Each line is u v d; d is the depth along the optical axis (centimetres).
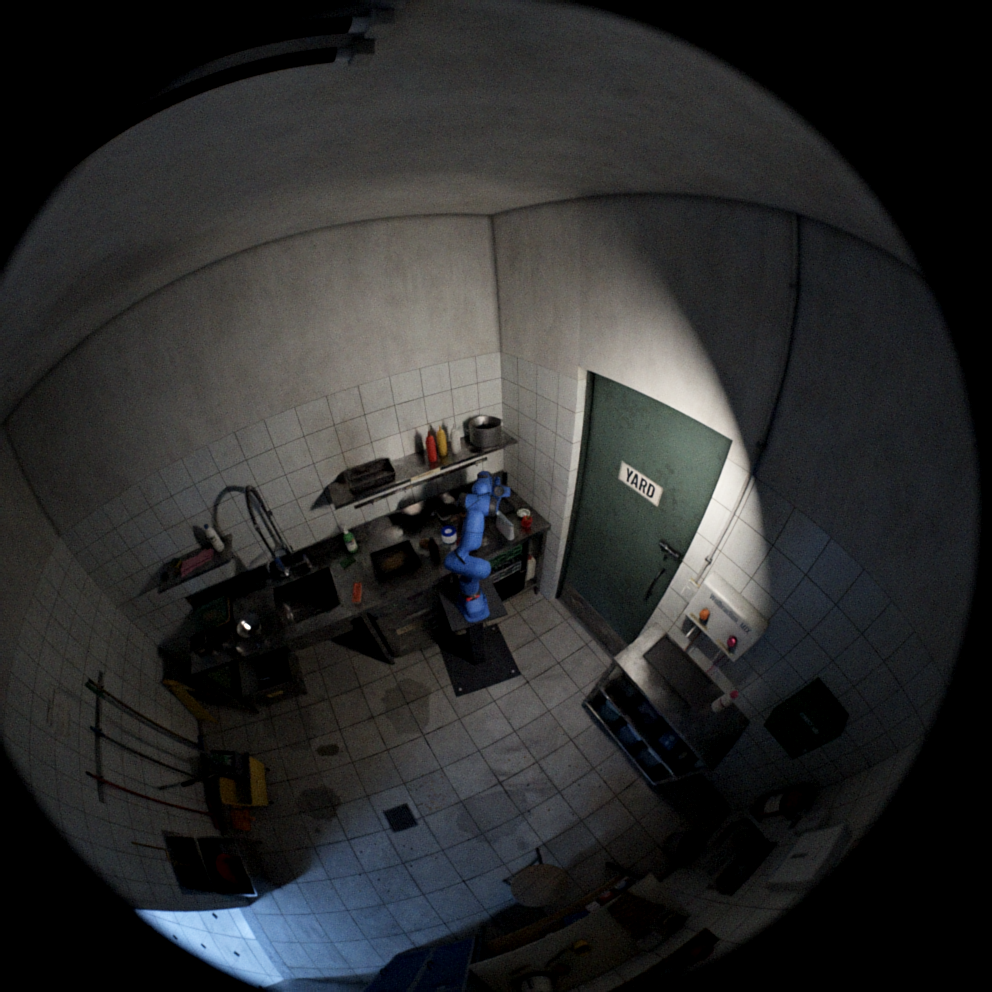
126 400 110.4
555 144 45.3
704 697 125.8
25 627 47.5
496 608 194.4
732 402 90.8
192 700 182.5
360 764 188.5
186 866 55.1
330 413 187.2
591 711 208.9
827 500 63.0
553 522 241.7
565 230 117.9
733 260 61.7
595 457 191.3
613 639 234.3
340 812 155.7
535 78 16.9
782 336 60.4
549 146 47.1
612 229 97.0
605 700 202.1
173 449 143.2
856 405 43.0
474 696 231.2
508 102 26.3
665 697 132.7
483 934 69.5
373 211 112.1
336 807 158.6
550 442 209.6
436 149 50.4
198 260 85.1
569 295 140.3
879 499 41.2
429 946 65.7
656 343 111.3
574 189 86.3
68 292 25.5
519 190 95.4
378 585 213.2
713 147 21.9
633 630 208.2
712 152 24.2
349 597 206.7
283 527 211.6
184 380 128.3
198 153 17.2
